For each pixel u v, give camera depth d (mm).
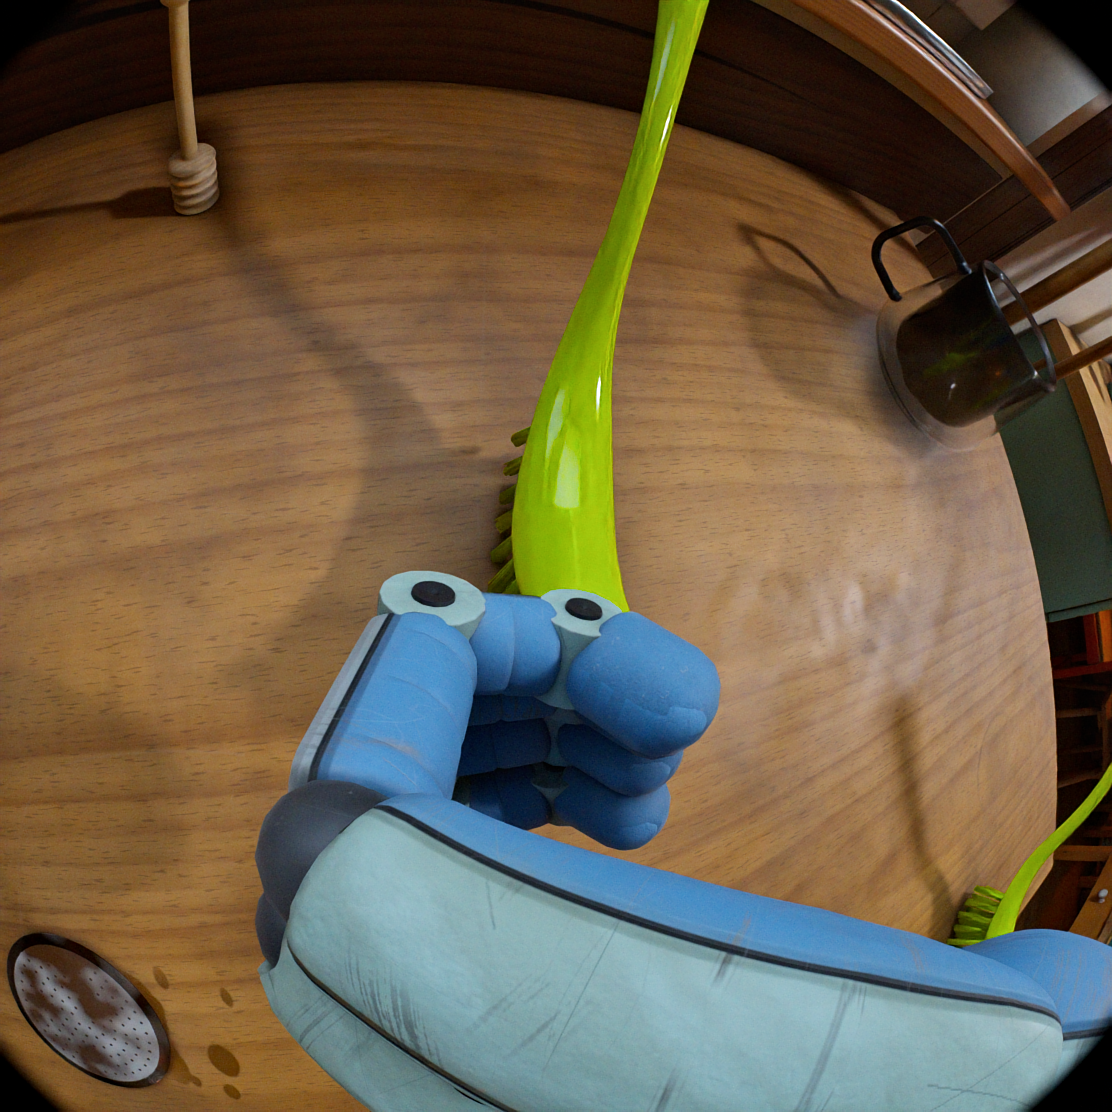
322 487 166
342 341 177
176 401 154
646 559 198
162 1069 96
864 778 214
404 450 177
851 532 239
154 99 165
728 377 232
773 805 195
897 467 265
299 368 170
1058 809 1798
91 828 117
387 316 185
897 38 145
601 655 60
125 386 148
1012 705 274
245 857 134
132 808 124
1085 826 1959
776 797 196
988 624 275
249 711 145
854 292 293
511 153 224
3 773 108
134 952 111
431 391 184
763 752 198
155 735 133
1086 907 779
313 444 167
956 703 248
